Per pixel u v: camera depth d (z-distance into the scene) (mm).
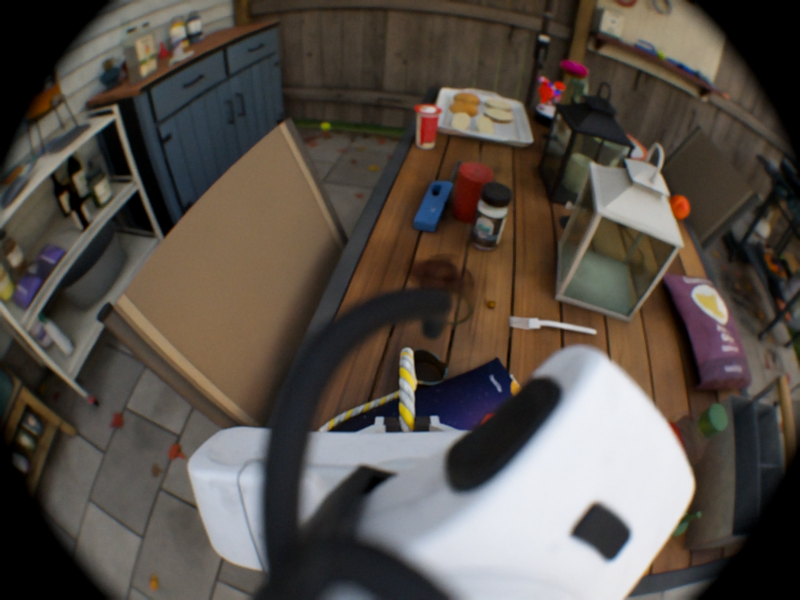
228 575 846
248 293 546
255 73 1752
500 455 70
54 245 909
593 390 68
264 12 1849
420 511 68
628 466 66
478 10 1680
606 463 65
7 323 875
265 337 583
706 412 306
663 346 602
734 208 756
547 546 60
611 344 601
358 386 535
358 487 79
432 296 78
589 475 64
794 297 1222
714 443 409
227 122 1686
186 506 973
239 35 1491
